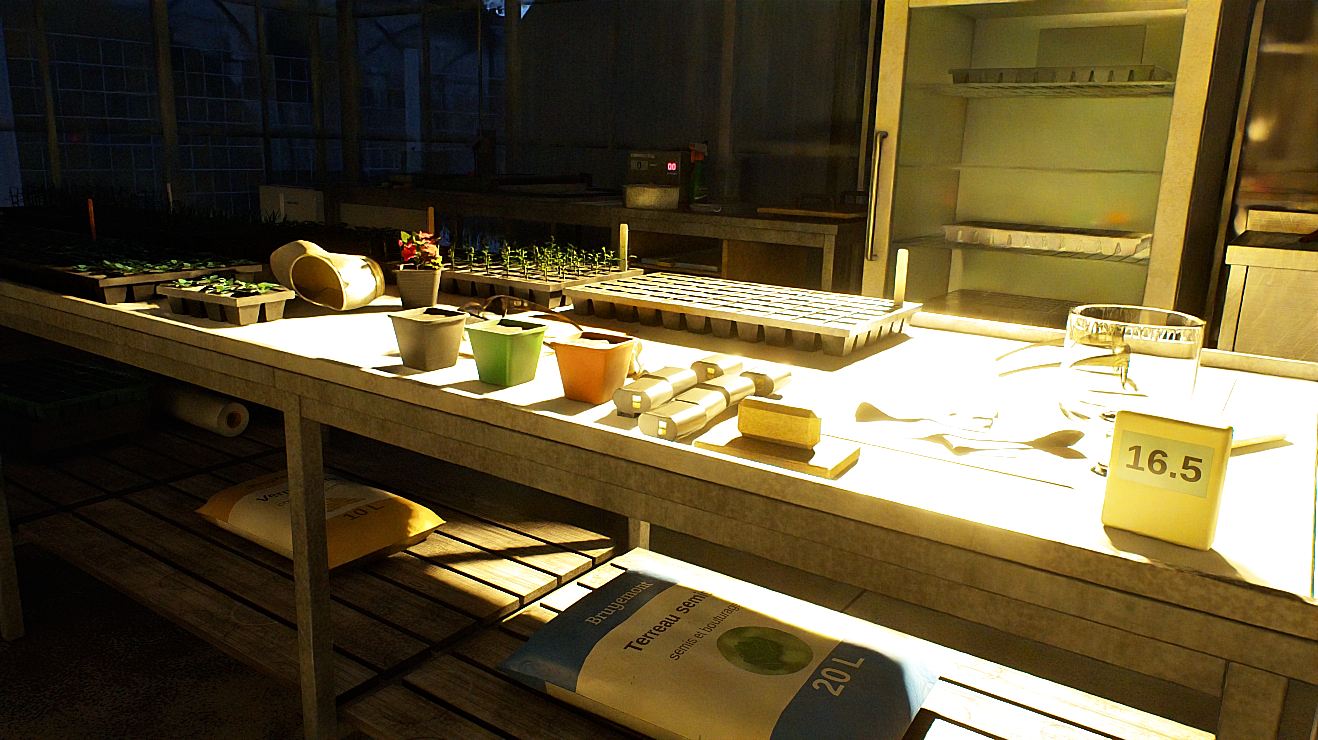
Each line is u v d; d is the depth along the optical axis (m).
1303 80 3.729
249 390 1.324
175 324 1.347
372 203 3.994
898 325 1.513
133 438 2.557
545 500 2.936
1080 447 0.970
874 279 2.683
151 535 1.983
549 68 5.945
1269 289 2.243
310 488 1.292
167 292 1.499
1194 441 0.712
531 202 3.431
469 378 1.180
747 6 5.088
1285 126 3.788
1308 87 3.723
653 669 1.349
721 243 3.829
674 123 5.481
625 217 3.240
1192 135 2.176
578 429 0.930
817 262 5.109
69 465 2.379
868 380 1.231
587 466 0.932
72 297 1.534
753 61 5.123
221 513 1.976
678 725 1.289
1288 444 1.006
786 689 1.303
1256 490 0.862
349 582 1.801
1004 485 0.856
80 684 1.895
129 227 2.433
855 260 3.526
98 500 2.188
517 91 4.360
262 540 1.896
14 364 2.732
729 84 3.685
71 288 1.653
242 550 1.925
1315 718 1.020
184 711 1.817
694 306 1.469
